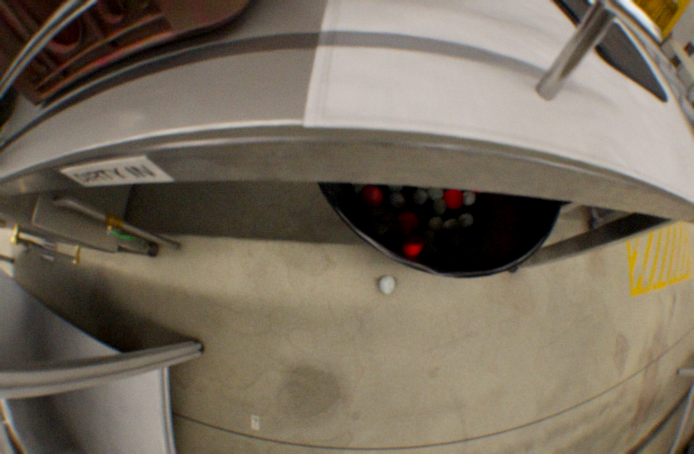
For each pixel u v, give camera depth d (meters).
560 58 0.084
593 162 0.099
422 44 0.117
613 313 0.656
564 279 0.703
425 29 0.121
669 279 0.666
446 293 0.703
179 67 0.117
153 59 0.122
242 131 0.107
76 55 0.096
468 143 0.108
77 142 0.107
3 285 0.438
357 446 0.583
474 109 0.105
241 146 0.120
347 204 0.639
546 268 0.716
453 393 0.623
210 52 0.119
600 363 0.606
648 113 0.119
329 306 0.697
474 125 0.102
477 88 0.108
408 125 0.101
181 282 0.709
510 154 0.114
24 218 0.226
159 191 0.792
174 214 0.769
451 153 0.118
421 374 0.643
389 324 0.683
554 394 0.595
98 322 0.657
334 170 0.143
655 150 0.107
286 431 0.595
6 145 0.125
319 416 0.611
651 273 0.685
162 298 0.694
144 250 0.686
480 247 0.579
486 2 0.138
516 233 0.504
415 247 0.666
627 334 0.623
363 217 0.746
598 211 0.755
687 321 0.572
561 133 0.103
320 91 0.106
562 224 0.756
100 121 0.110
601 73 0.125
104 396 0.391
